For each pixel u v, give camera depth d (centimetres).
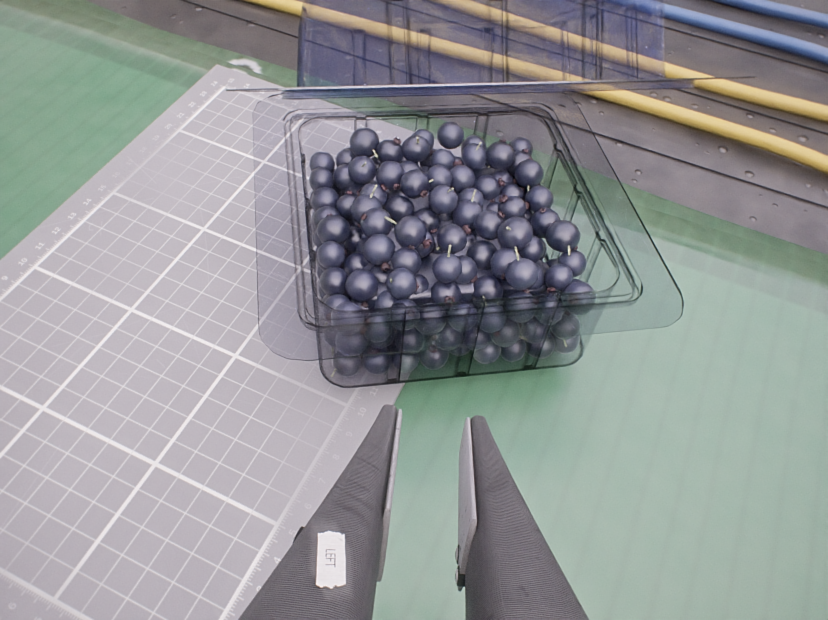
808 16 42.0
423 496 23.5
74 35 38.1
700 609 21.8
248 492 23.0
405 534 22.7
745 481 24.4
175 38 38.6
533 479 24.1
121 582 21.1
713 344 27.9
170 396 25.0
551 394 26.1
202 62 37.3
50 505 22.4
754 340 28.1
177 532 22.1
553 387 26.3
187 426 24.3
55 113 34.2
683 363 27.2
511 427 25.2
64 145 32.9
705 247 31.0
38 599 20.8
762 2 42.6
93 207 30.3
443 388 26.0
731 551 22.9
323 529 10.8
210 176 31.8
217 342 26.4
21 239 29.3
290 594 9.5
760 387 26.8
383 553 12.1
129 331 26.5
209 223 30.0
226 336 26.6
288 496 23.0
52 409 24.5
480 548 11.2
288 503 22.9
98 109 34.6
